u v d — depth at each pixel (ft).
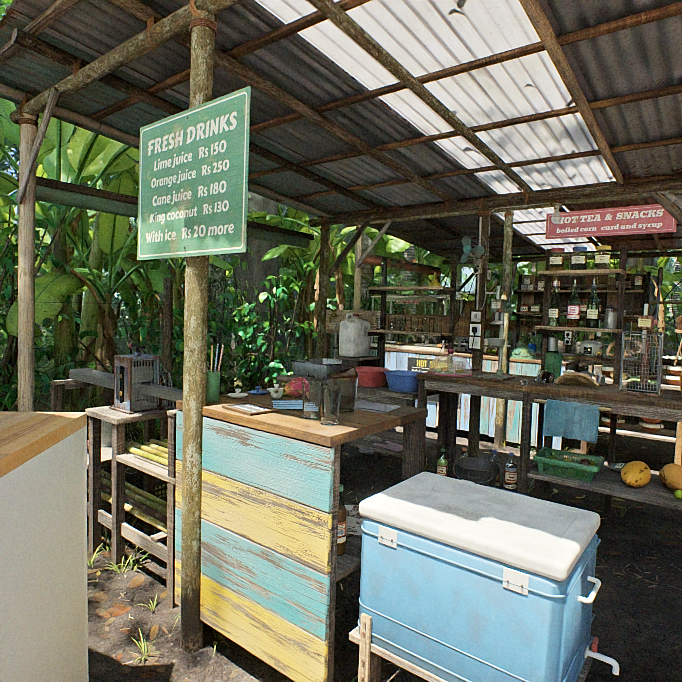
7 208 33.844
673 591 7.442
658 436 13.451
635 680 5.546
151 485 8.846
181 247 5.616
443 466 11.598
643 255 20.071
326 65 7.287
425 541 4.335
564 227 14.300
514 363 15.538
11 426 4.120
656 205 12.880
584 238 19.992
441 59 6.907
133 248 22.729
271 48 6.969
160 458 7.162
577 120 8.273
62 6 6.180
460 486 5.261
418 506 4.675
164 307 13.128
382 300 13.721
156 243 5.926
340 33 6.549
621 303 10.129
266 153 10.414
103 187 22.739
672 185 9.625
